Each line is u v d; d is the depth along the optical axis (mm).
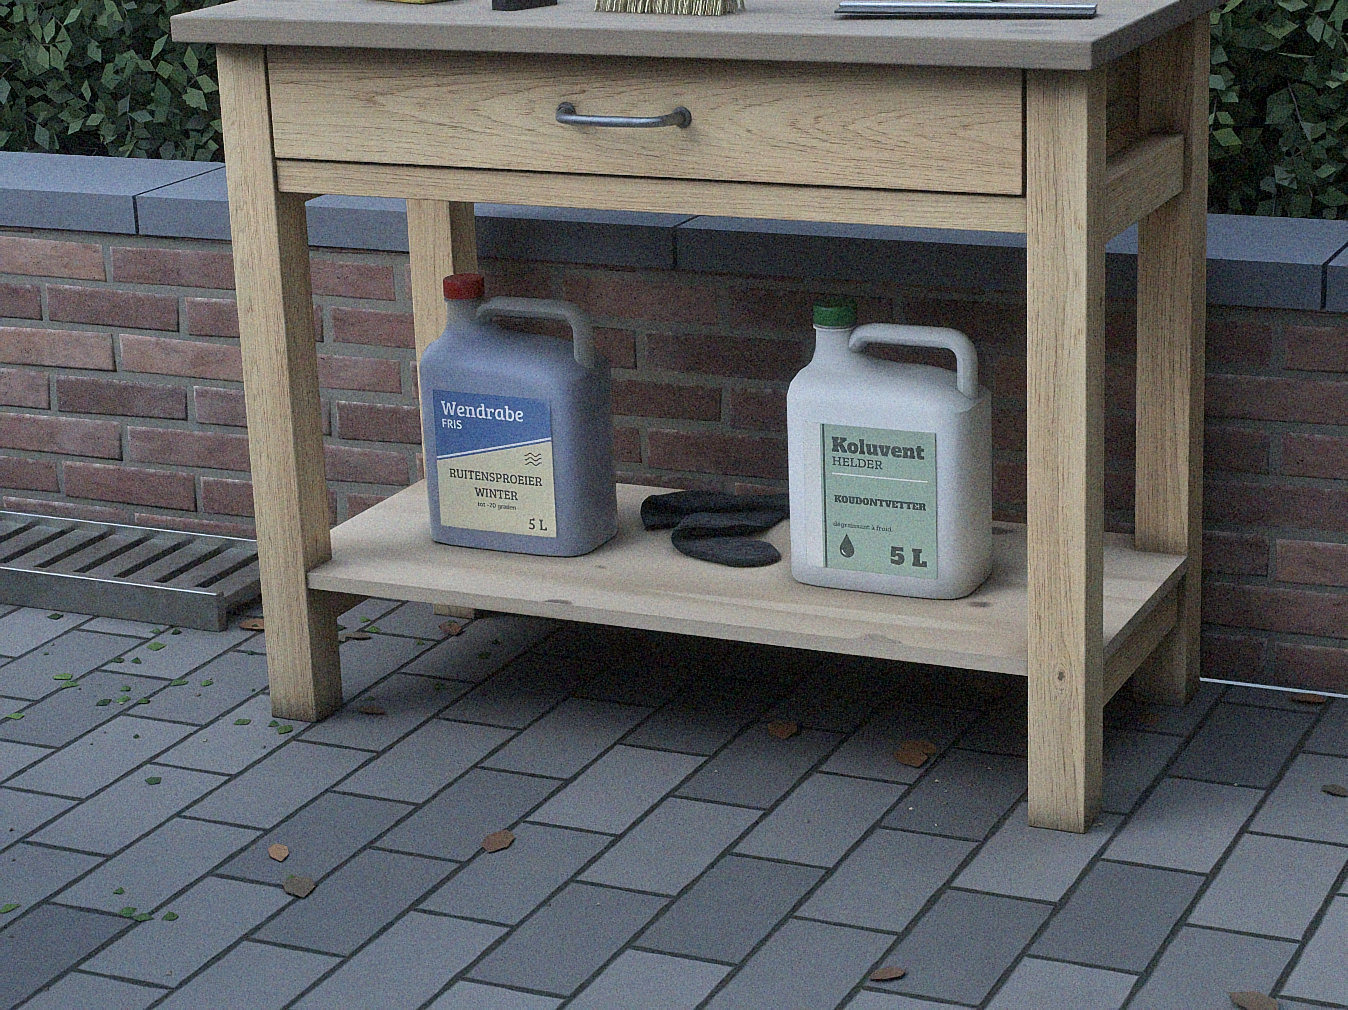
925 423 2990
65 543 3825
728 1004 2565
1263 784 2994
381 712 3280
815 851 2874
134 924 2770
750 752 3130
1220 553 3241
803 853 2871
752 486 3472
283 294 3118
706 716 3237
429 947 2698
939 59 2670
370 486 3711
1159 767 3048
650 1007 2565
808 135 2802
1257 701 3219
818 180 2811
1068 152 2695
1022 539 3232
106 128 4078
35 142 4168
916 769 3067
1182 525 3148
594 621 3069
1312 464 3167
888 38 2686
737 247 3384
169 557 3750
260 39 2977
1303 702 3211
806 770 3076
